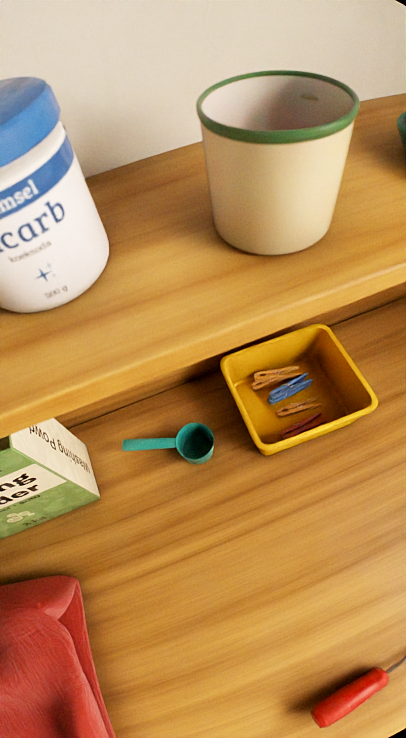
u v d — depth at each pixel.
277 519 0.483
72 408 0.207
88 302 0.225
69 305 0.226
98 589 0.463
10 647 0.387
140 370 0.201
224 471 0.526
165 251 0.241
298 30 0.259
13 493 0.399
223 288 0.217
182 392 0.602
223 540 0.478
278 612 0.425
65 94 0.248
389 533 0.454
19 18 0.195
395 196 0.244
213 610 0.435
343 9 0.250
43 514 0.490
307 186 0.182
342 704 0.336
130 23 0.223
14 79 0.172
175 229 0.251
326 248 0.224
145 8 0.218
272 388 0.581
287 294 0.209
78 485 0.458
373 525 0.462
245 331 0.207
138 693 0.394
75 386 0.195
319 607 0.421
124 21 0.221
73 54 0.228
